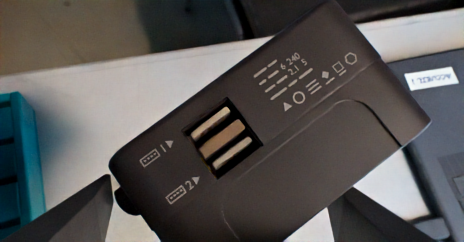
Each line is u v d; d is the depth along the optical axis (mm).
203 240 102
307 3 774
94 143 341
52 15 1277
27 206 282
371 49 113
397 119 108
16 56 1211
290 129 107
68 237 95
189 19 1306
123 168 106
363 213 100
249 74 109
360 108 109
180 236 103
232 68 110
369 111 109
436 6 823
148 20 1294
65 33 1254
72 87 360
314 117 108
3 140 302
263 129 107
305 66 110
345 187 106
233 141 118
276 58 110
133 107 356
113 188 327
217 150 111
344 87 109
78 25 1269
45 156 334
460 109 363
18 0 1292
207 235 103
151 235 314
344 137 108
